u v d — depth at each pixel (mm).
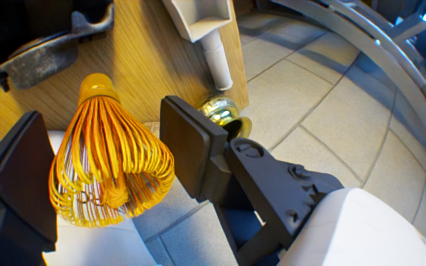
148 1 117
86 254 61
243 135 274
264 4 902
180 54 193
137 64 166
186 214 331
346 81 402
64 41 55
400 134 243
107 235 94
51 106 111
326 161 304
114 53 137
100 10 79
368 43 235
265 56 575
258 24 800
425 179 137
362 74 397
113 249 87
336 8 259
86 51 111
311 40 581
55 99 112
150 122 235
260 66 544
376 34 202
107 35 117
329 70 448
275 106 426
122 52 142
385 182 215
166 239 306
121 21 116
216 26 150
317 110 380
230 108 241
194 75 233
